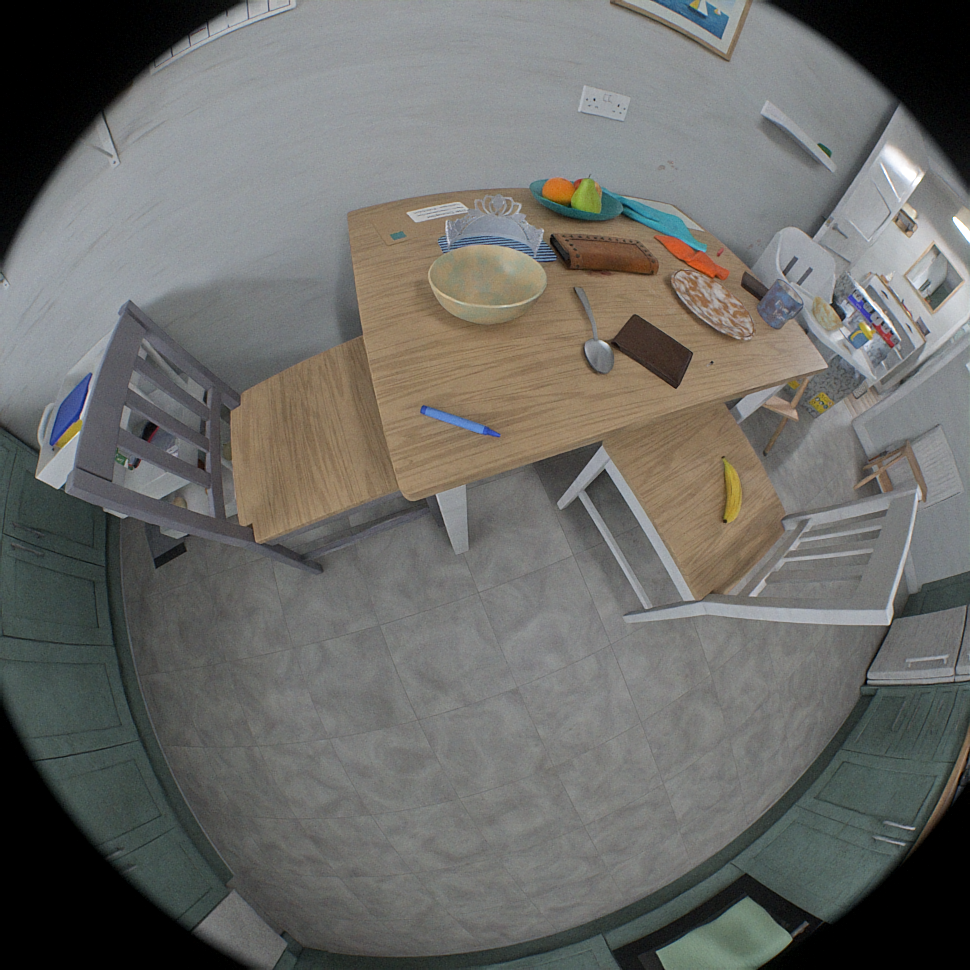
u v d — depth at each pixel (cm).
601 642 97.0
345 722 79.1
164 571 84.1
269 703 76.4
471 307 33.8
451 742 81.2
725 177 66.2
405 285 43.0
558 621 98.5
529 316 42.4
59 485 28.4
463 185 61.4
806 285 80.7
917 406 97.0
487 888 56.4
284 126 28.3
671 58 25.1
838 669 94.8
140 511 27.1
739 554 63.1
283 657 83.6
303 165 39.6
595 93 38.9
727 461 68.3
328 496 58.9
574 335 42.0
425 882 55.3
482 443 34.8
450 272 39.4
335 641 88.5
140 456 29.8
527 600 100.0
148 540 84.0
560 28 20.4
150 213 24.6
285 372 67.9
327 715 79.0
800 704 88.8
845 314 59.9
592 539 108.9
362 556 99.2
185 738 60.6
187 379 67.1
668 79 32.3
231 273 53.8
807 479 131.1
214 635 80.8
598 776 79.4
